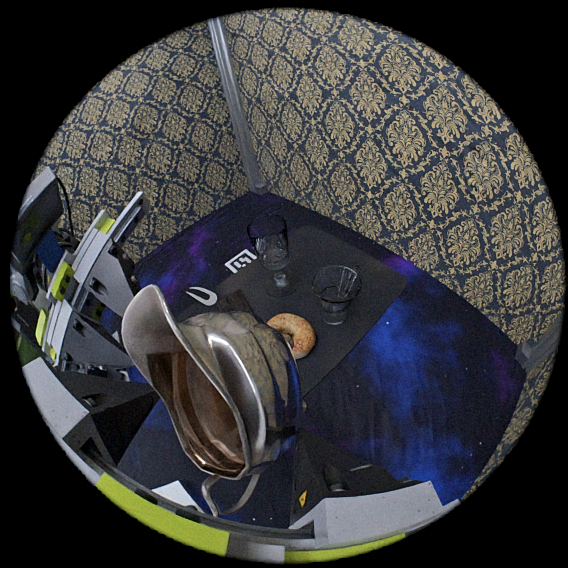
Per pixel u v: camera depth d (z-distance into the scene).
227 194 0.814
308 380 0.368
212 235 0.703
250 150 0.722
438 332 0.377
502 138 0.134
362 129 0.374
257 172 0.798
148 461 0.274
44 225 0.080
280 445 0.087
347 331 0.416
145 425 0.332
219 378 0.085
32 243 0.069
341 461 0.068
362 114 0.344
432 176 0.323
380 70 0.225
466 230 0.324
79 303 0.118
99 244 0.120
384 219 0.496
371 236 0.568
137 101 0.363
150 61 0.261
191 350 0.070
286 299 0.487
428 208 0.376
